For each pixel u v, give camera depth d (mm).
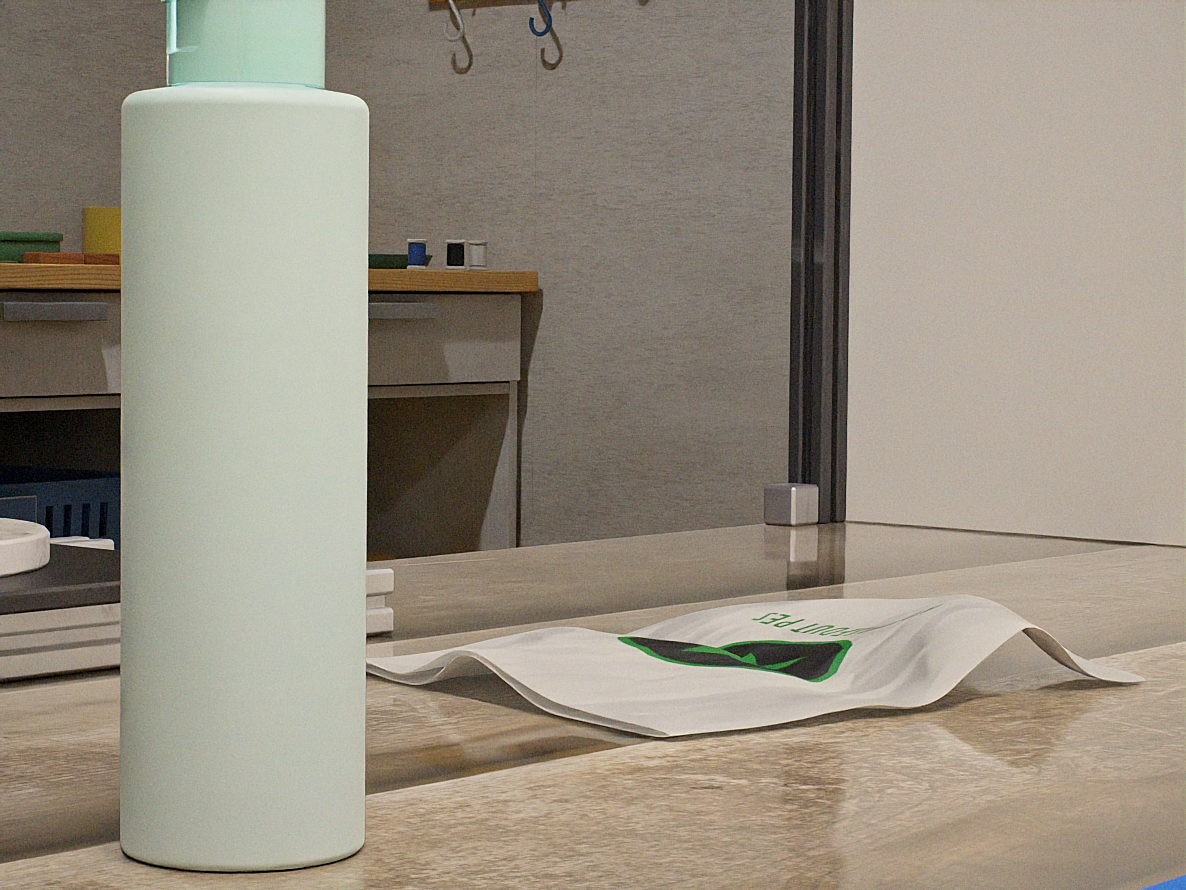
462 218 4201
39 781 605
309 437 513
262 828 513
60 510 3535
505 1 4134
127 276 519
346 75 4342
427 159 4242
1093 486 1206
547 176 4094
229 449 508
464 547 4169
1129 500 1194
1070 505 1213
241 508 509
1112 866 528
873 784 612
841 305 1280
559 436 4096
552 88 4083
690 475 3947
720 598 970
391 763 632
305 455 513
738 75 3873
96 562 809
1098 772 630
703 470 3933
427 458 4210
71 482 3528
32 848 534
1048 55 1213
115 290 3749
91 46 4194
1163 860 534
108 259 3915
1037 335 1221
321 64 525
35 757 635
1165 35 1176
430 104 4234
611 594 979
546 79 4090
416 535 4229
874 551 1147
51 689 740
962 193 1244
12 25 4078
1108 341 1199
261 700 511
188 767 512
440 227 4229
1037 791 605
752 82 3858
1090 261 1203
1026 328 1225
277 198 508
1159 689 761
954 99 1245
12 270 3337
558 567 1070
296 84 519
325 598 517
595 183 4038
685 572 1056
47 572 781
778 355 3846
